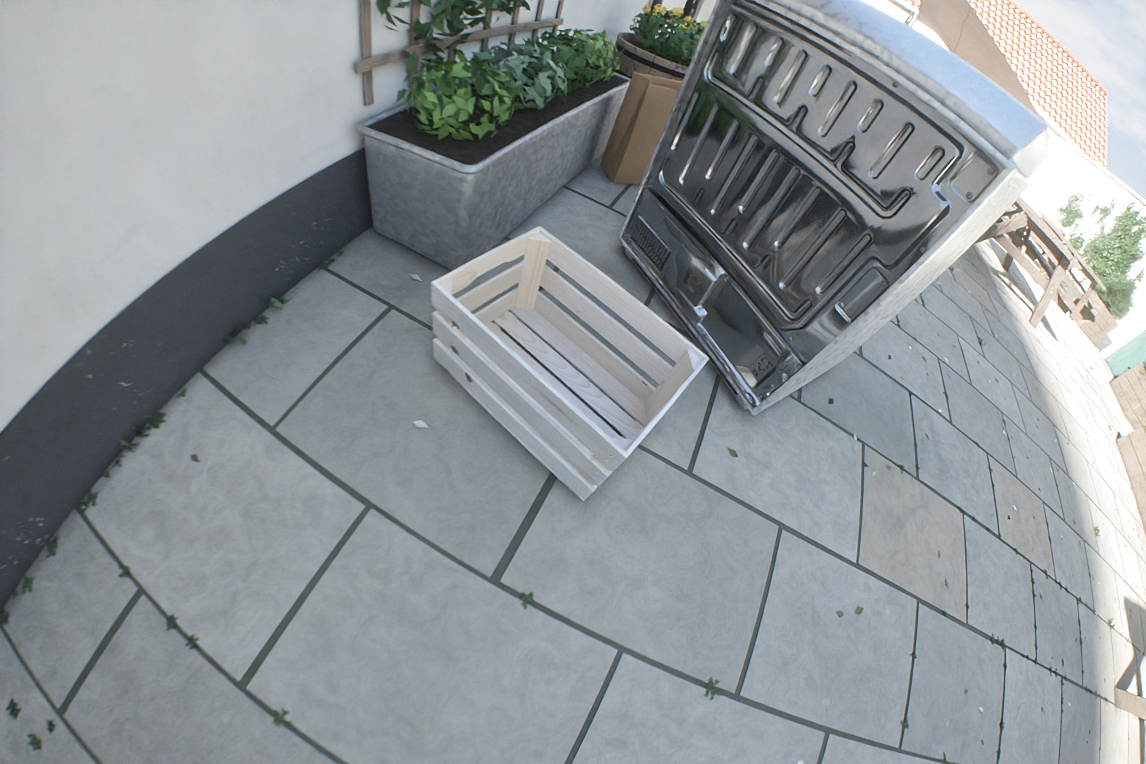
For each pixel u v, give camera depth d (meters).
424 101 0.826
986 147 0.423
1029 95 5.131
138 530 0.618
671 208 1.140
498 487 0.874
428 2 0.794
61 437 0.520
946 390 1.516
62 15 0.236
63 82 0.294
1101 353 3.676
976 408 1.525
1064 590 1.058
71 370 0.507
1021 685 0.794
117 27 0.318
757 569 0.890
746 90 0.776
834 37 0.557
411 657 0.656
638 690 0.702
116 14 0.304
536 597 0.768
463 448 0.903
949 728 0.707
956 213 0.520
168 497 0.673
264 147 0.715
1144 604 1.151
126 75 0.377
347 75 0.792
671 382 0.913
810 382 1.279
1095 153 4.894
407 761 0.552
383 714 0.588
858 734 0.692
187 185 0.596
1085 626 0.973
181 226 0.629
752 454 1.067
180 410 0.774
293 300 1.005
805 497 1.029
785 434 1.132
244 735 0.497
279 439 0.811
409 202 1.026
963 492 1.198
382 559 0.739
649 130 1.471
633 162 1.590
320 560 0.707
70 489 0.565
